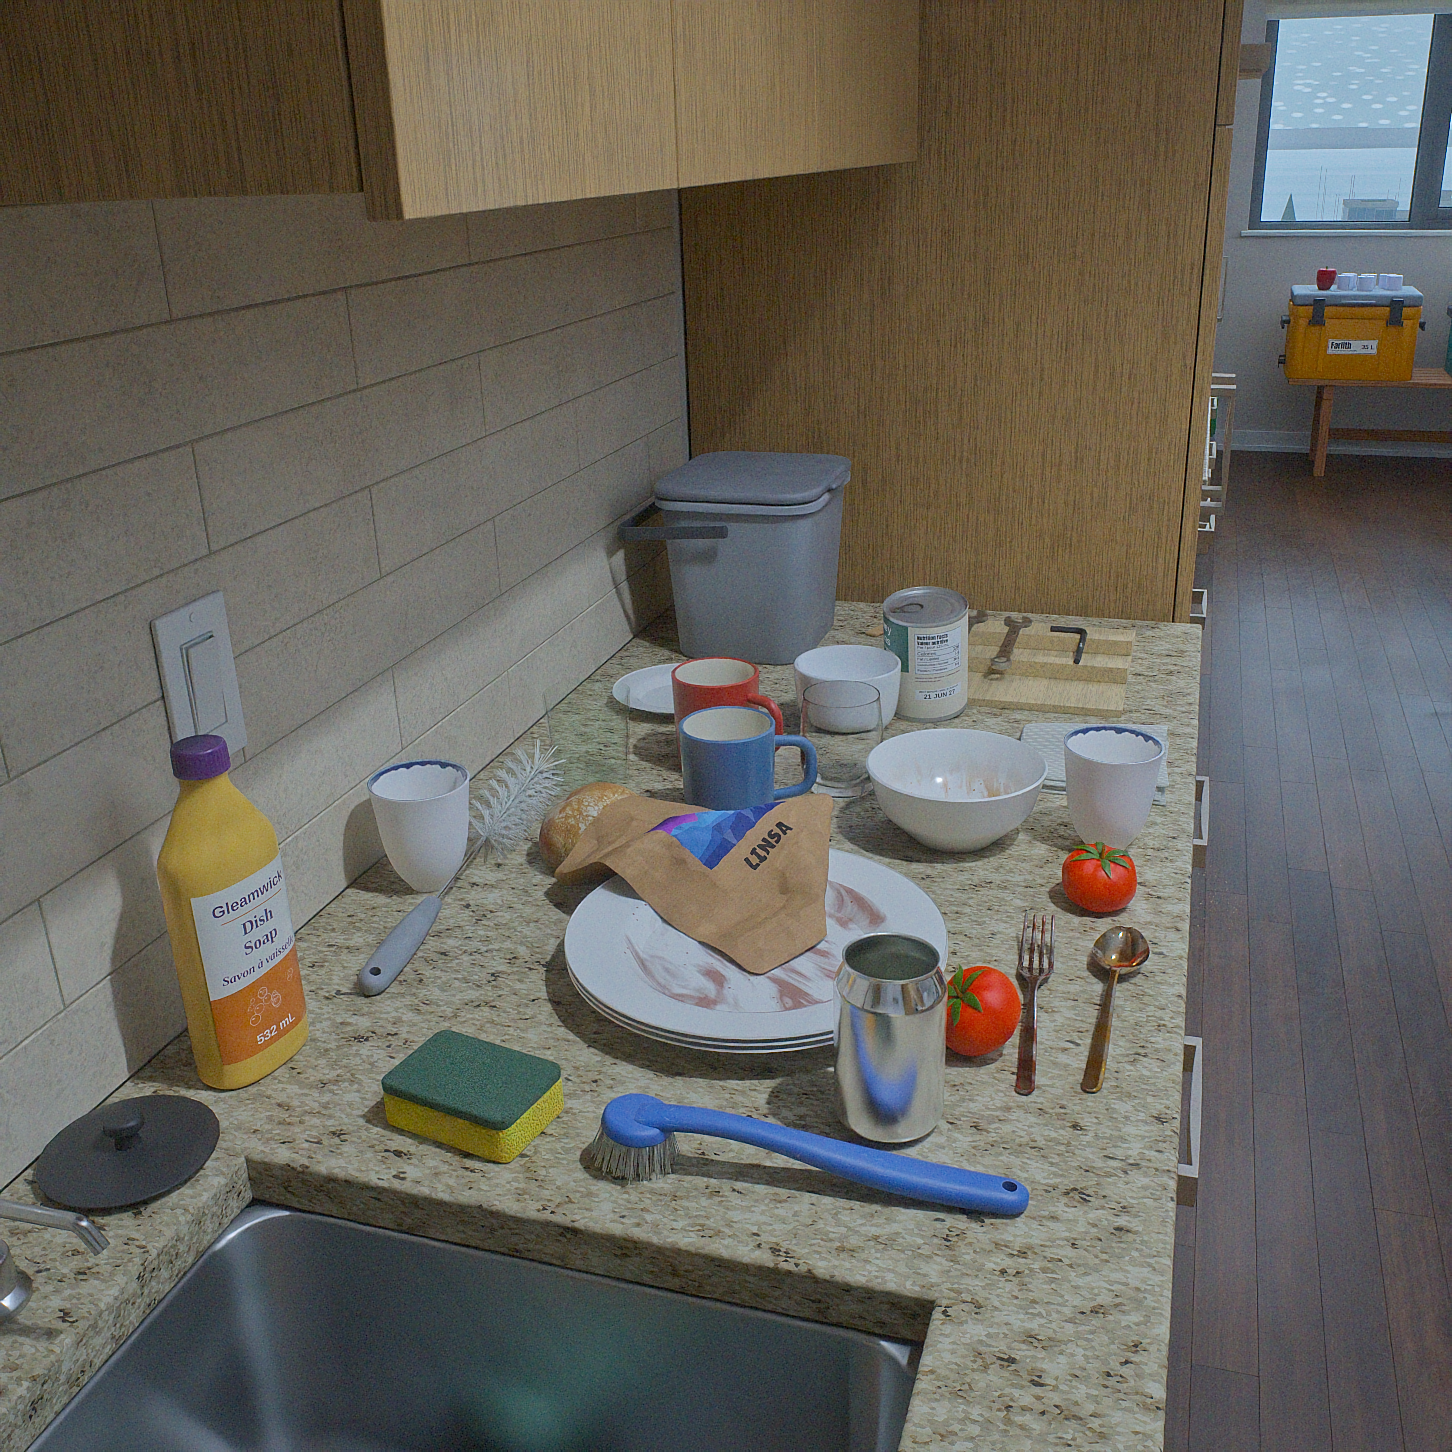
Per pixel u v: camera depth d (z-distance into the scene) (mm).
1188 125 1564
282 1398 902
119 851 905
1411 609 4637
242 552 998
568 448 1503
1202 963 2714
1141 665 1593
